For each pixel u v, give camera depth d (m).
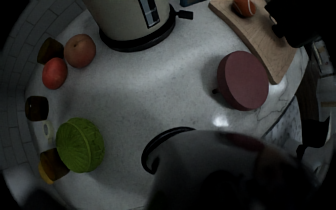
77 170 0.167
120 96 0.236
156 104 0.233
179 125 0.231
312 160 0.101
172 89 0.232
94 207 0.244
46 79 0.175
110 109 0.237
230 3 0.200
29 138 0.243
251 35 0.200
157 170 0.060
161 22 0.187
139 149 0.235
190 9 0.228
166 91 0.232
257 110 0.223
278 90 0.218
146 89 0.234
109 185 0.240
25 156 0.177
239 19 0.200
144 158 0.118
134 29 0.172
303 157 0.165
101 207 0.243
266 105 0.221
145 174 0.235
